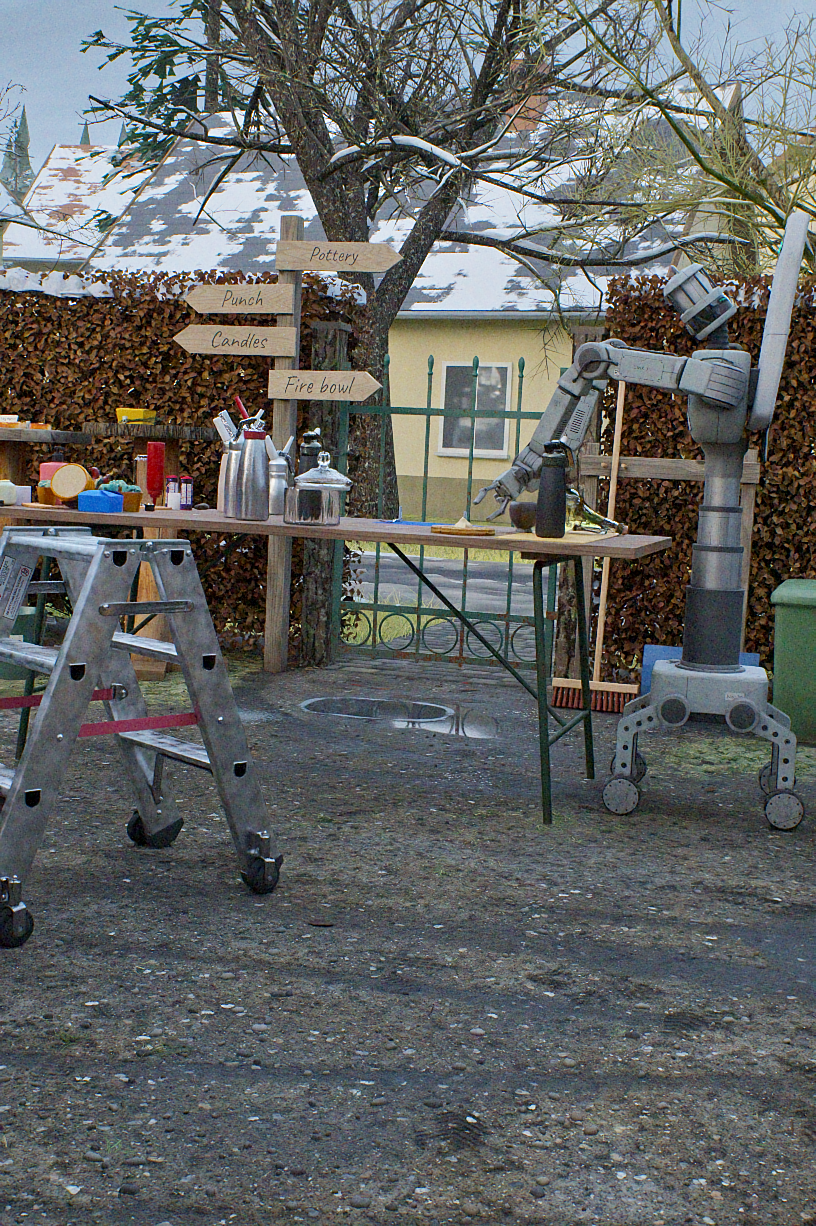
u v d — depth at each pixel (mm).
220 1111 2136
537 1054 2394
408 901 3181
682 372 3824
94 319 6825
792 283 3820
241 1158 1998
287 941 2886
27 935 2792
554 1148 2069
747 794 4387
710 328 4025
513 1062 2358
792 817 3944
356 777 4371
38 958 2728
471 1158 2028
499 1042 2436
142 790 3458
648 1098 2247
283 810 3931
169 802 3515
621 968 2821
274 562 6307
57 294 6864
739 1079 2333
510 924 3057
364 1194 1916
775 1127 2168
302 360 6777
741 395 3857
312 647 6523
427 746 4886
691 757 4879
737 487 4086
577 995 2667
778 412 6081
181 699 5533
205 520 4061
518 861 3539
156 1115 2113
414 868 3437
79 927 2912
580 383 3989
